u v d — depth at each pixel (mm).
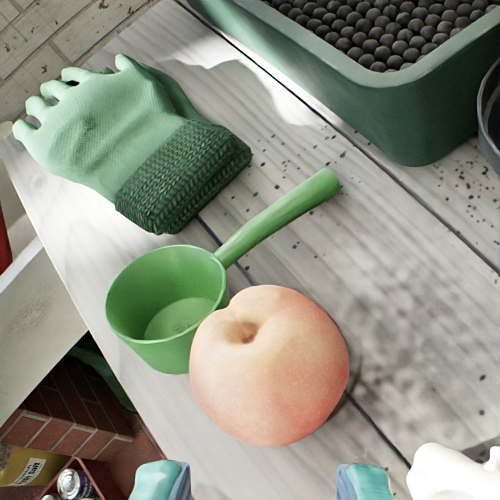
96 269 352
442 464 249
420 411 296
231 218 343
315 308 259
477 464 246
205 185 323
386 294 314
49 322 795
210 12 361
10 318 726
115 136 315
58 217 371
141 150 316
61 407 1059
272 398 234
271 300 246
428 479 250
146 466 124
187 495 130
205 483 304
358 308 315
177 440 313
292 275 326
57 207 373
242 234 297
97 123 314
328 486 294
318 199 318
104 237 357
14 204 899
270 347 232
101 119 315
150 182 300
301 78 330
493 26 236
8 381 808
